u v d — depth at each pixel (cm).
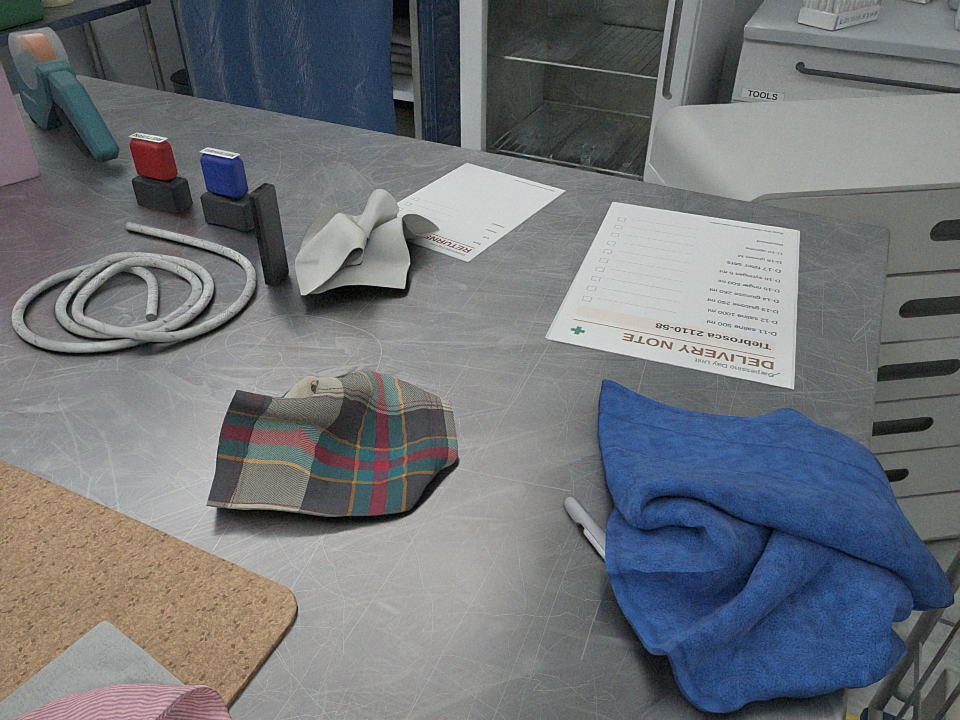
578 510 51.9
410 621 46.3
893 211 116.0
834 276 78.7
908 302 129.1
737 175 116.9
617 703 42.3
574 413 61.5
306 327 70.8
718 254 82.0
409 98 230.3
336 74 235.0
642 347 68.5
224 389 63.6
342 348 68.2
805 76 180.2
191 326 70.8
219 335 69.7
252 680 43.2
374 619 46.4
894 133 130.1
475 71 210.7
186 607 46.6
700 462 53.3
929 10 190.2
